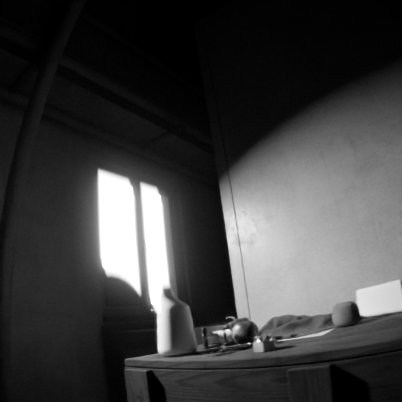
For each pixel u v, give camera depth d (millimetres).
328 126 1285
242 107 1570
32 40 1521
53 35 1534
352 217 1155
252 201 1432
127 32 2005
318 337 704
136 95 2133
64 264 1875
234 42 1694
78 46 1754
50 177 1974
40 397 1439
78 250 1991
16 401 1325
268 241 1346
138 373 709
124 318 2075
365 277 1076
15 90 1849
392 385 416
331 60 1326
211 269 3089
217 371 613
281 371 537
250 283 1351
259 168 1445
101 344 1887
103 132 2478
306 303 1188
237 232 1446
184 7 2310
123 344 1844
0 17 1350
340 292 1119
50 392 1497
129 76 2078
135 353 1773
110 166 2492
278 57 1502
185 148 2932
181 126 2556
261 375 557
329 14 1369
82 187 2166
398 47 1139
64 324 1735
